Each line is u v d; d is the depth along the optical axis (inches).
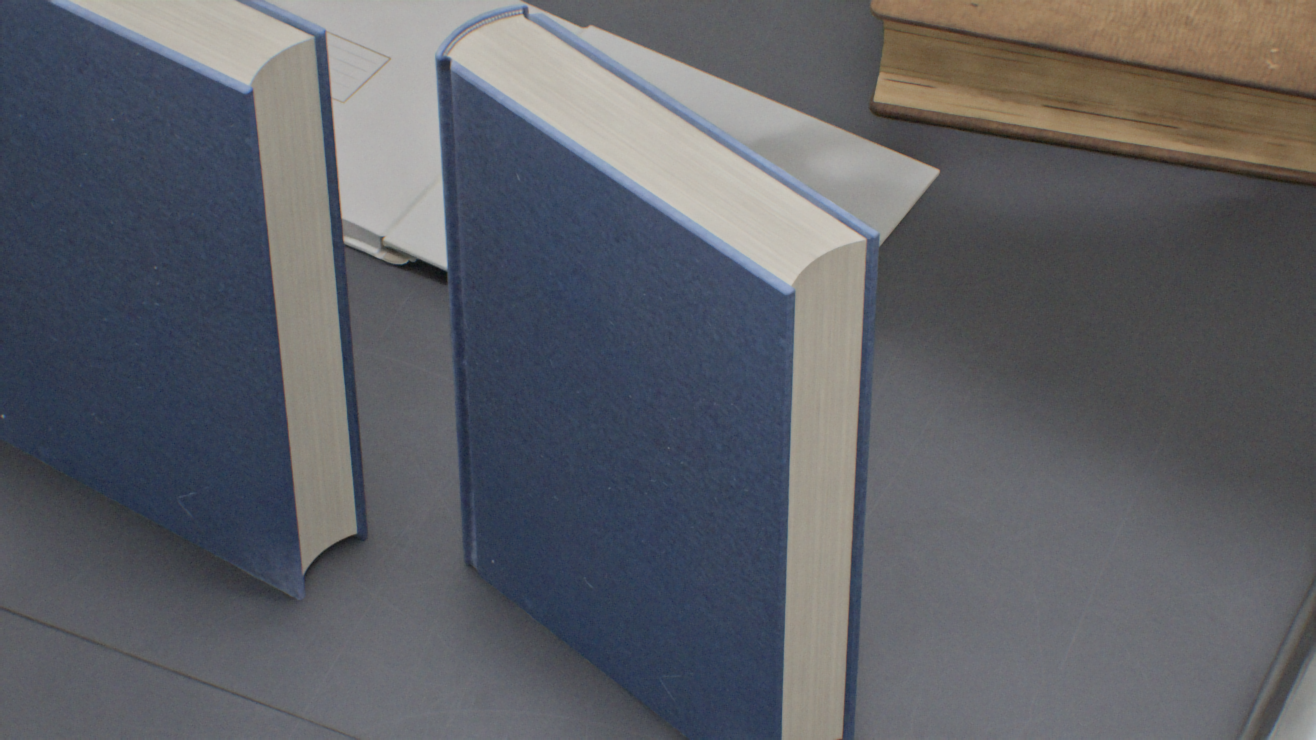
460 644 51.09
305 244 48.40
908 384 54.82
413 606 51.61
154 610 51.62
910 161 58.34
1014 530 52.60
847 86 59.91
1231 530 52.64
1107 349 55.33
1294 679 51.55
